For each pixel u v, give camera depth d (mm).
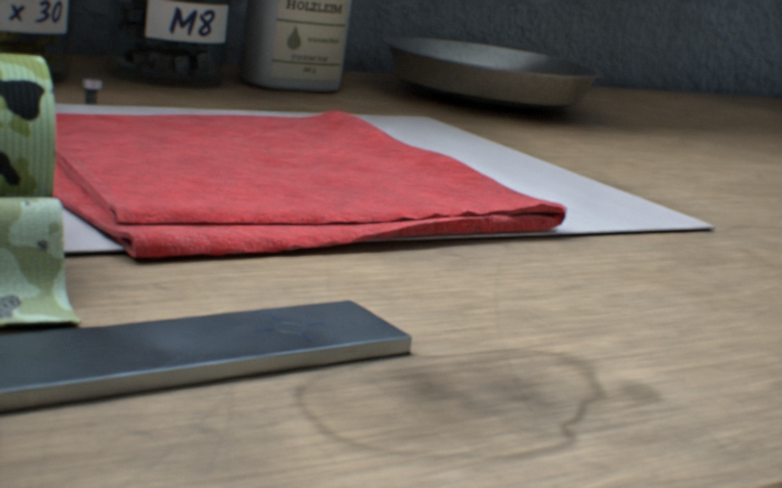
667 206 541
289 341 285
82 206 374
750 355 343
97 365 254
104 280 324
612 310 367
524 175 552
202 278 339
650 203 531
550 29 970
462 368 298
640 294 390
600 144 692
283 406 259
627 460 258
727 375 323
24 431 230
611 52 1017
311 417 256
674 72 1071
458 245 417
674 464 260
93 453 225
